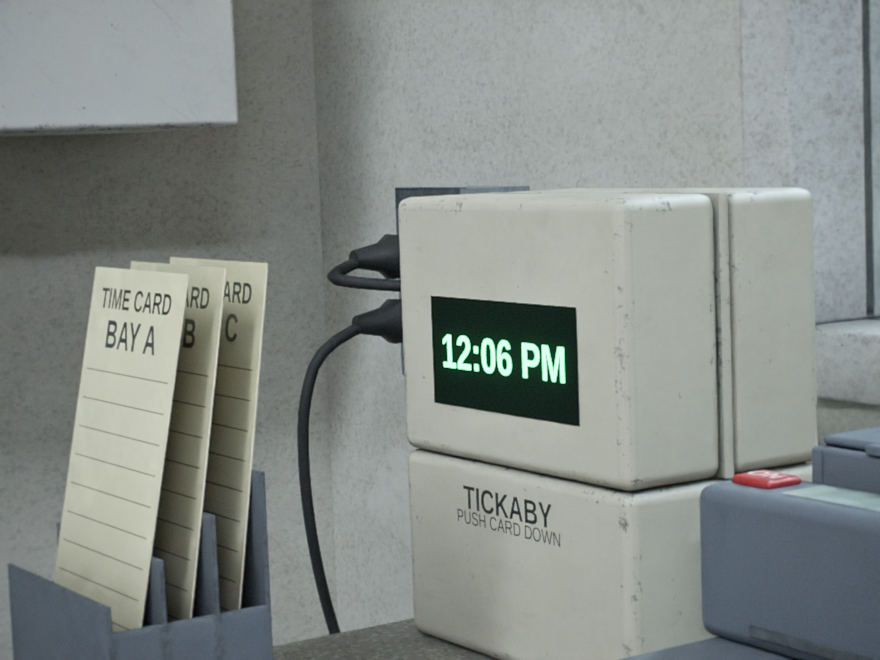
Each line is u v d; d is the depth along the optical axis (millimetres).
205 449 725
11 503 1253
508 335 832
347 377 1357
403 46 1260
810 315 823
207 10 1143
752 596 714
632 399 771
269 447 1358
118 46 1113
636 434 773
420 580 910
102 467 757
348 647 898
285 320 1359
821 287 978
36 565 1265
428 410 891
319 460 1381
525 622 840
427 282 883
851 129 983
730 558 723
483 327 847
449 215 863
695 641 797
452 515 882
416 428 901
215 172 1321
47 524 1268
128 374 747
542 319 810
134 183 1288
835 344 944
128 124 1120
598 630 796
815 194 971
